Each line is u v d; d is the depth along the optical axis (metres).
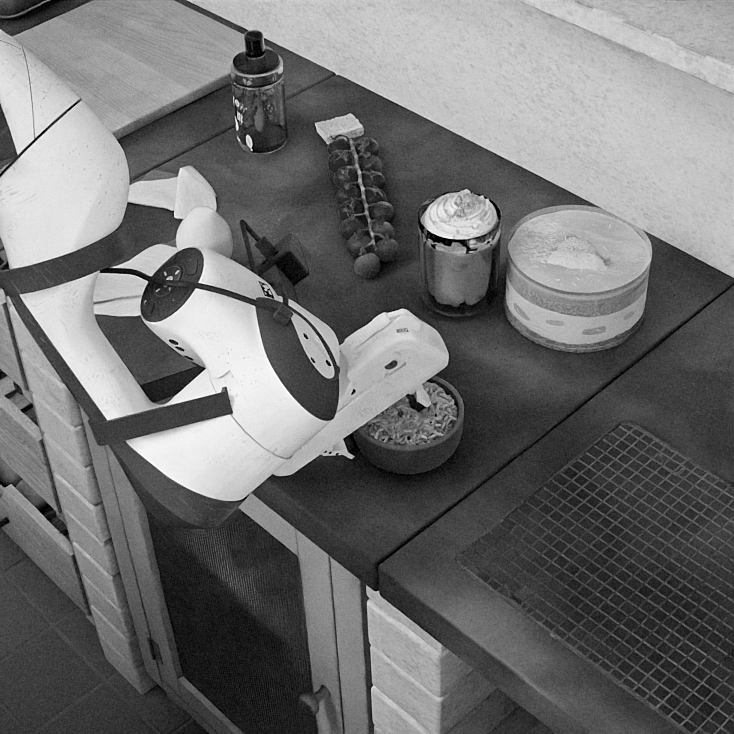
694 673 1.110
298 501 1.273
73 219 0.959
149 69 1.856
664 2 1.107
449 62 1.682
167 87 1.816
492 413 1.352
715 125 1.414
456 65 1.675
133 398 1.041
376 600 1.321
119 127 1.746
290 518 1.298
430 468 1.275
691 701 1.089
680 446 1.308
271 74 1.645
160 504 1.029
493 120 1.675
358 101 1.803
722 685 1.099
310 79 1.852
